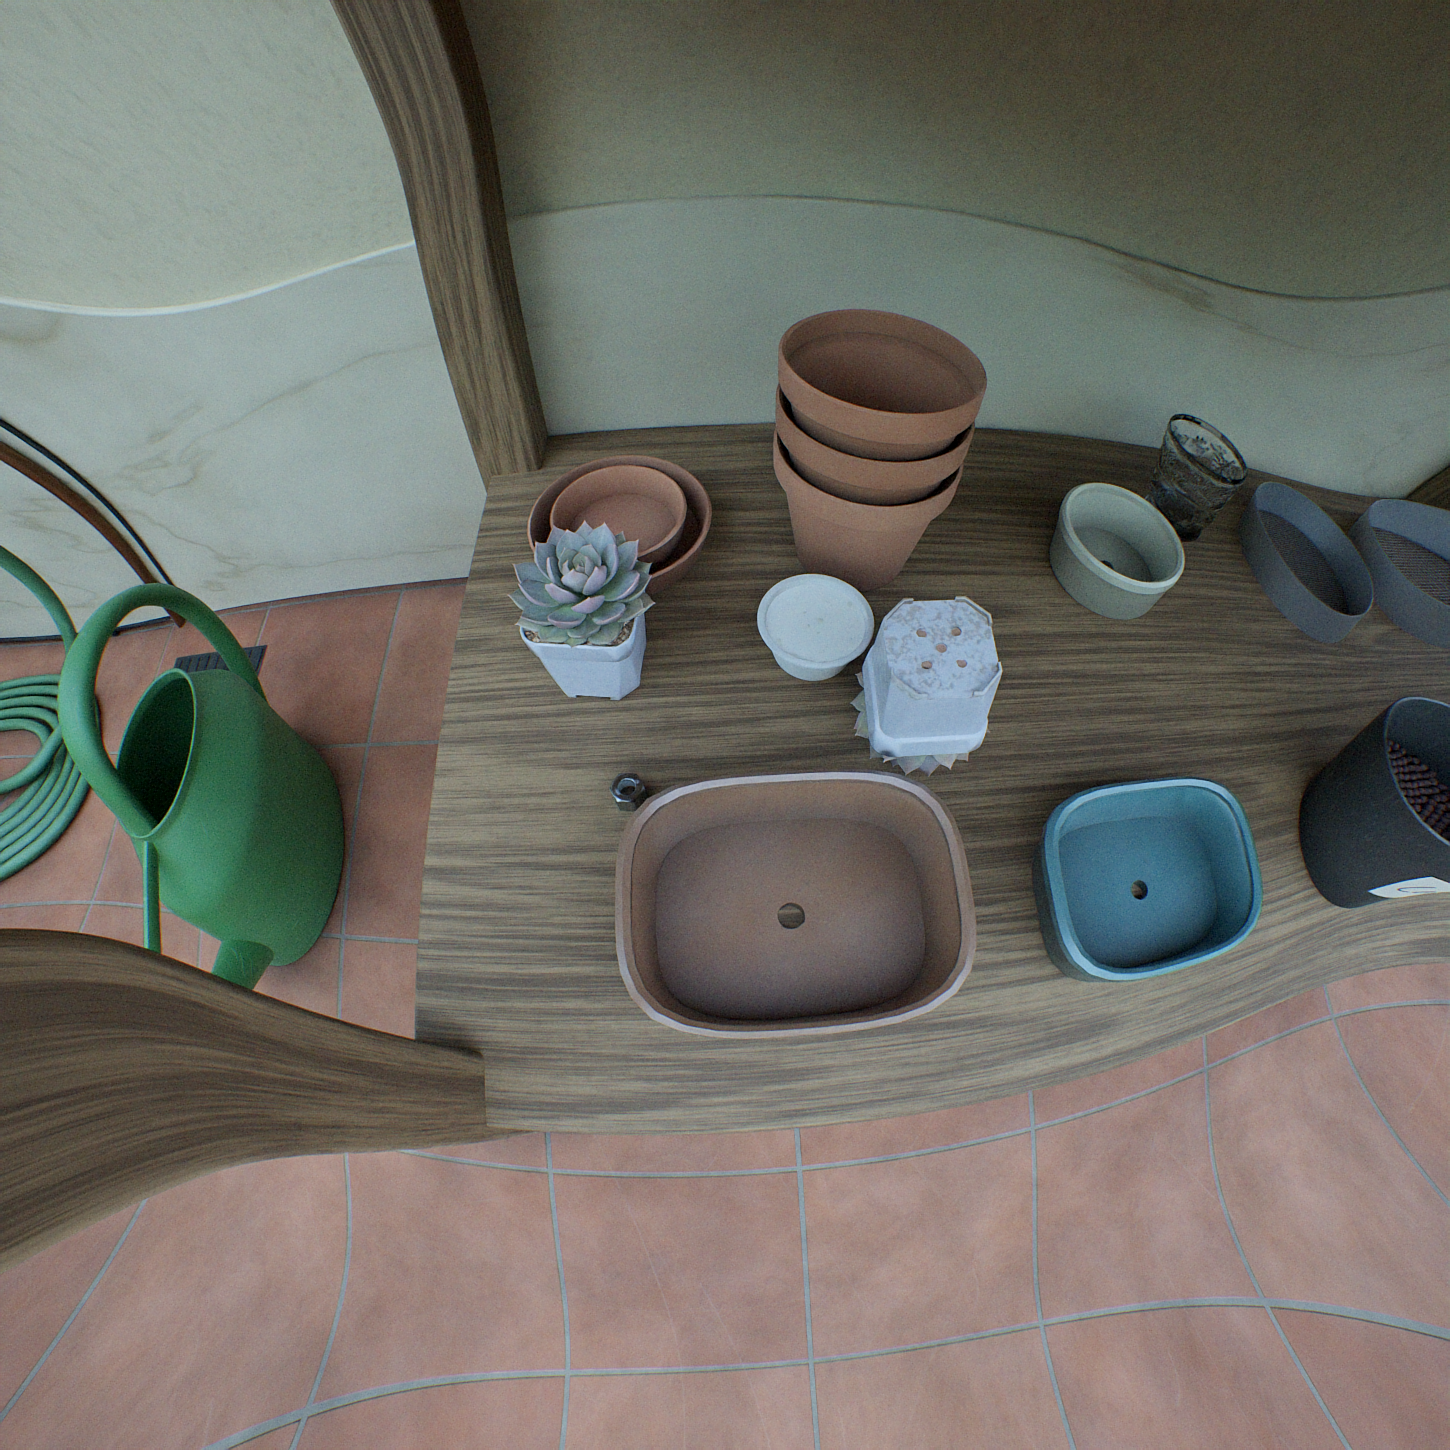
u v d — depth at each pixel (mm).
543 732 456
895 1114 343
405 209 391
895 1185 480
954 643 364
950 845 369
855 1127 507
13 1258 95
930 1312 411
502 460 563
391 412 561
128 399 460
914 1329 403
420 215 348
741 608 506
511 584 516
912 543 472
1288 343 481
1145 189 386
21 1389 395
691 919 390
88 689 329
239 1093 137
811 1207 472
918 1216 463
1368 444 582
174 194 353
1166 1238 427
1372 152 378
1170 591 527
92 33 311
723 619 501
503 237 411
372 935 575
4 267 391
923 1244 448
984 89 335
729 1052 361
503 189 397
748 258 472
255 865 466
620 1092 349
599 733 456
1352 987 527
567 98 335
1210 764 448
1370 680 491
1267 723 465
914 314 520
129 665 720
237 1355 390
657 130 369
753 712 465
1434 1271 426
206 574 696
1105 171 378
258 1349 390
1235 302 453
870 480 394
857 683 477
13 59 323
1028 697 473
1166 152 363
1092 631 503
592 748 451
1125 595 477
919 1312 411
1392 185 395
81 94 326
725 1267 442
